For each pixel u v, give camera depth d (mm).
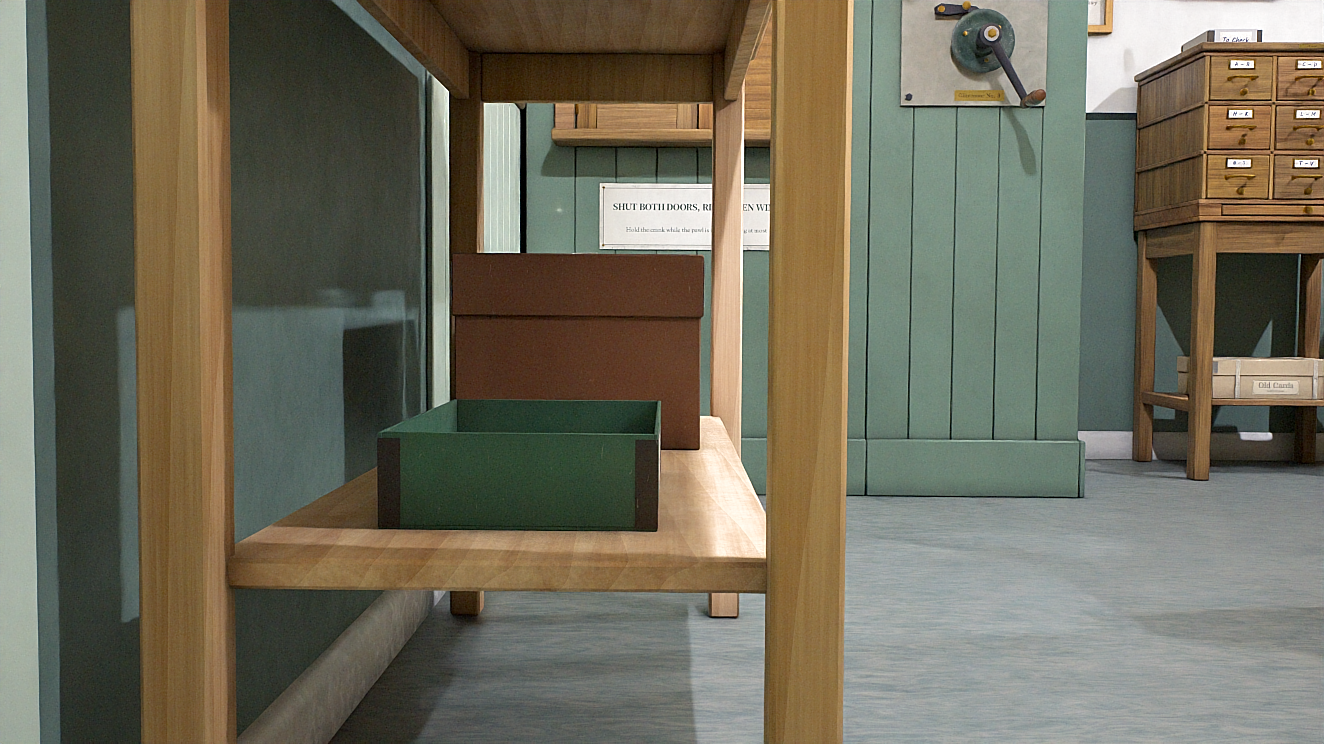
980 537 2365
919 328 2864
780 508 705
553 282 1298
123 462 800
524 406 1132
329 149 1279
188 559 710
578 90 1714
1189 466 3196
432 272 1790
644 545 789
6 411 637
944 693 1405
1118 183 3591
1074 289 2855
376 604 1479
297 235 1171
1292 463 3547
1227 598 1879
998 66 2797
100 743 771
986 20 2795
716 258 1709
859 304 2863
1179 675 1481
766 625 738
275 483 1110
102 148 767
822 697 710
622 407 1131
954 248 2856
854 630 1676
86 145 746
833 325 699
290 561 741
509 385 1305
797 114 693
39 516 694
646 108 2854
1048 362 2865
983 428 2875
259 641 1070
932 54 2824
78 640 741
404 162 1641
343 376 1340
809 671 709
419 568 739
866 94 2838
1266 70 3107
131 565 813
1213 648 1600
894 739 1254
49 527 705
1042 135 2840
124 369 801
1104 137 3584
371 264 1463
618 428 1132
